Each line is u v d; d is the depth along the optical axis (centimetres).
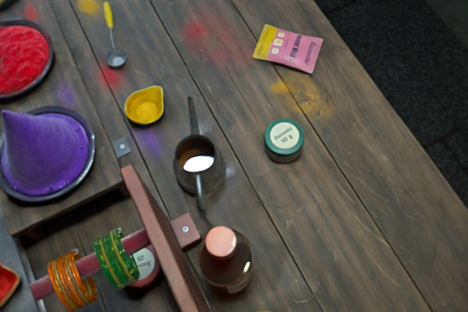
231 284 55.1
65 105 70.2
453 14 176.4
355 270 67.7
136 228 71.1
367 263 68.0
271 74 81.3
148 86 81.1
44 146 59.7
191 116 72.0
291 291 66.7
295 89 79.9
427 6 177.9
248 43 84.0
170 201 72.6
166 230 53.0
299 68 80.6
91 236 70.8
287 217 71.1
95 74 82.4
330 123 77.2
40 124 59.1
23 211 63.8
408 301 65.7
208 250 48.8
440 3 178.6
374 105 78.2
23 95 71.1
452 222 70.0
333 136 76.2
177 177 69.8
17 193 62.8
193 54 83.5
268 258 68.7
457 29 173.6
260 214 71.4
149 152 76.1
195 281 64.0
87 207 72.7
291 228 70.4
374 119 77.2
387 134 76.0
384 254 68.4
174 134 77.2
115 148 76.2
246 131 77.1
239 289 61.5
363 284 66.8
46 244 70.5
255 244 69.6
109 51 82.5
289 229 70.3
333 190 72.6
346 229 70.1
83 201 64.6
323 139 76.0
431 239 69.1
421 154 74.5
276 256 68.8
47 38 72.8
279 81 80.7
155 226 47.0
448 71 166.2
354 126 76.8
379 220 70.4
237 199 72.4
